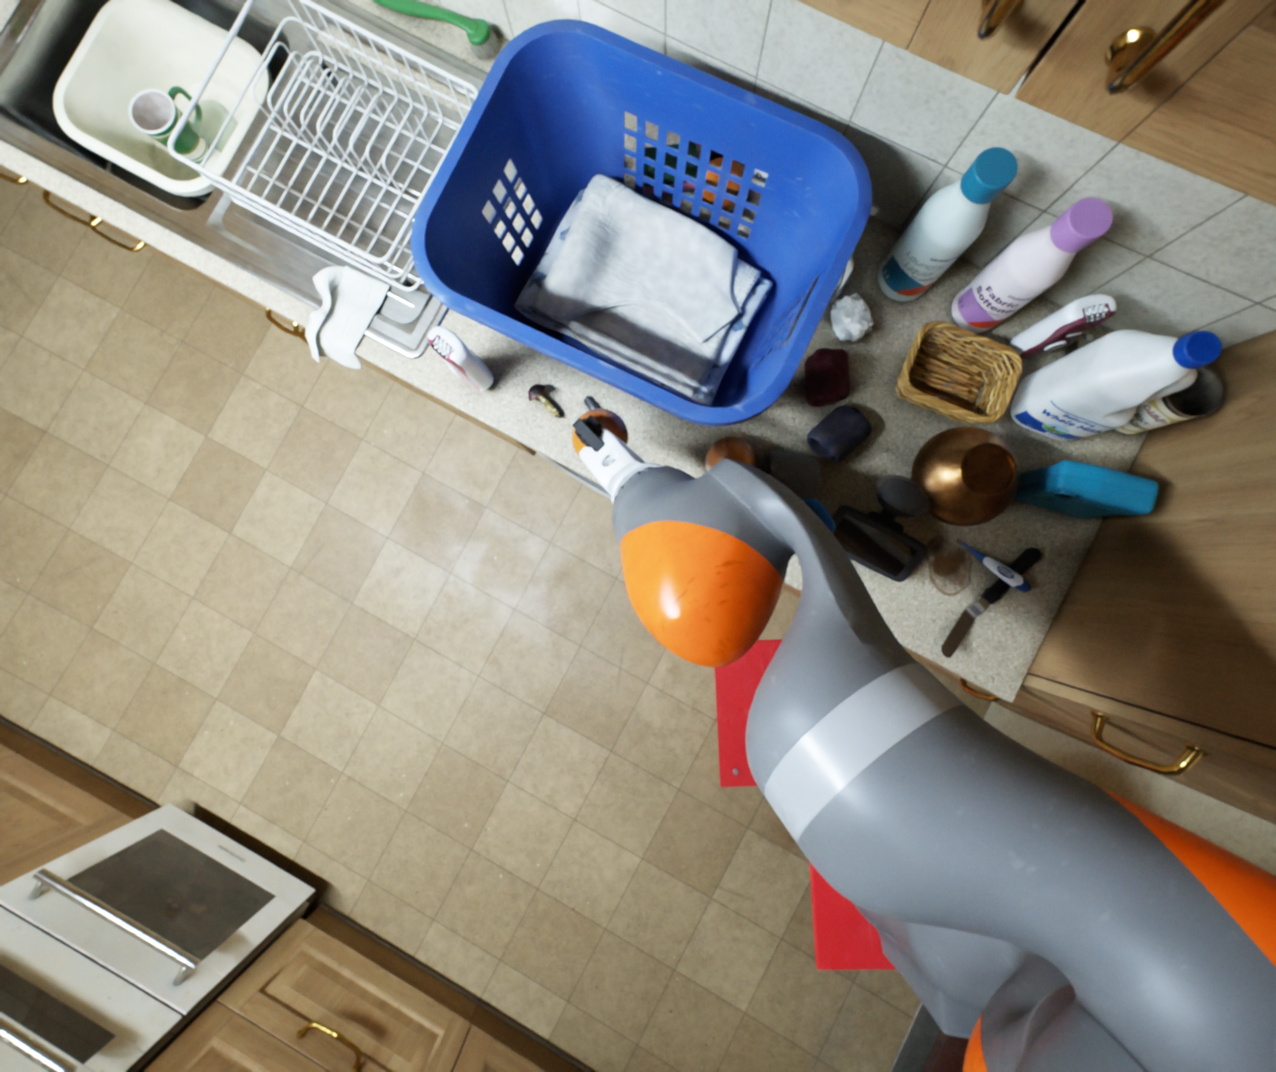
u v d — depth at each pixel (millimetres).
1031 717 1406
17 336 1924
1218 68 287
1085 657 761
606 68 716
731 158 750
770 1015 1682
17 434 1900
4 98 994
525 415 905
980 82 342
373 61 958
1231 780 715
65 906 1322
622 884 1724
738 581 405
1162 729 618
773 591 432
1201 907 225
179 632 1833
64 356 1913
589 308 855
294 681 1807
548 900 1729
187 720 1812
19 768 1629
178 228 946
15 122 999
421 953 1733
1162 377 663
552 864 1736
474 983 1721
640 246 863
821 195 725
